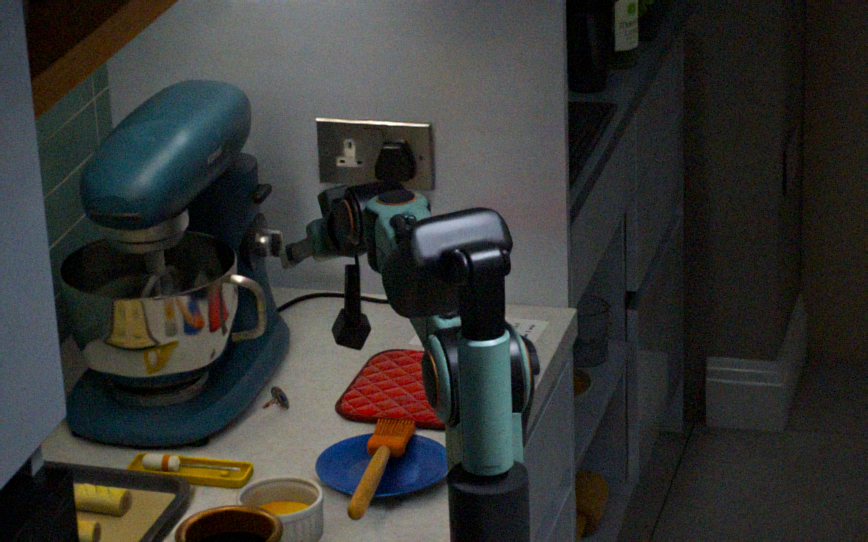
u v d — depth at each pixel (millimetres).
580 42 3897
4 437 1507
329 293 3166
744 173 4602
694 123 4589
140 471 2714
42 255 1543
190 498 2690
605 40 3906
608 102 3896
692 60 4543
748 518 4469
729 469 4642
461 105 3043
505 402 1569
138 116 2836
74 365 3013
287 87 3095
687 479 4613
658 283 4401
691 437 4767
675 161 4489
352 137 3090
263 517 2407
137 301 2726
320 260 2061
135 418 2797
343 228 1956
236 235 2954
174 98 2882
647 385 4362
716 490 4570
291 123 3113
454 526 1601
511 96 3021
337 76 3071
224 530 2427
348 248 1996
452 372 1691
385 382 2908
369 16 3029
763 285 4680
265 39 3077
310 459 2762
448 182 3088
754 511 4492
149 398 2821
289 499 2635
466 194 3088
